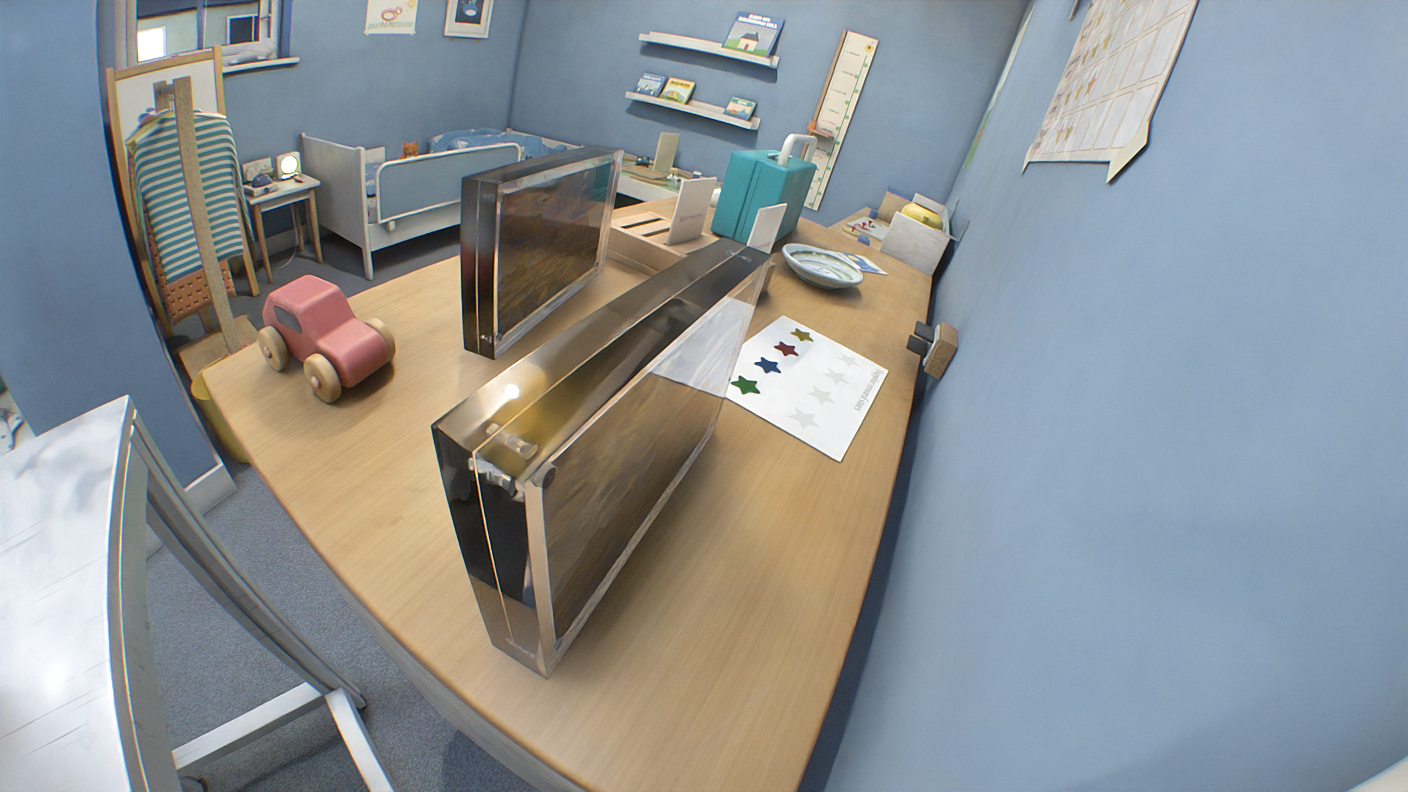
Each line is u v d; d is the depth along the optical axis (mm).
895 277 630
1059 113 274
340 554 148
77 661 75
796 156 2077
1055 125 277
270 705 450
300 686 498
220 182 656
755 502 238
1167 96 107
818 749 187
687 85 2047
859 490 266
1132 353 104
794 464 268
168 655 463
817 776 167
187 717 414
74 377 334
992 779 76
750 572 205
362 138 1733
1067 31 332
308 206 1608
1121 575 75
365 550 154
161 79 592
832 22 1653
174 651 477
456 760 619
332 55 1310
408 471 189
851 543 234
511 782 625
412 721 638
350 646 687
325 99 1420
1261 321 55
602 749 132
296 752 495
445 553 167
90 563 109
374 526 163
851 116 1863
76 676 70
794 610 195
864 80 1747
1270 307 53
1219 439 60
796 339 384
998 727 86
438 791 565
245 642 580
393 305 279
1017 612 108
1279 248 51
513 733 127
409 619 142
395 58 1615
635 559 194
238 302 1269
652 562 195
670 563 198
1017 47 1001
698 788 129
